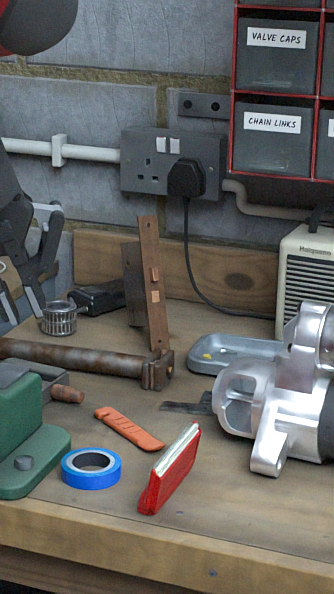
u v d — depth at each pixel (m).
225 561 0.999
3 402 1.094
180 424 1.234
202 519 1.048
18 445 1.142
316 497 1.090
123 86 1.560
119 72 1.555
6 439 1.111
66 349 1.358
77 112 1.597
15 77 1.615
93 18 1.544
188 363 1.365
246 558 0.991
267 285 1.552
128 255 1.482
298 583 0.979
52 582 1.124
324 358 1.103
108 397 1.296
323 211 1.407
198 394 1.308
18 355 1.374
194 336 1.479
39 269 0.963
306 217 1.459
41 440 1.160
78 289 1.553
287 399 1.127
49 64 1.590
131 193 1.607
